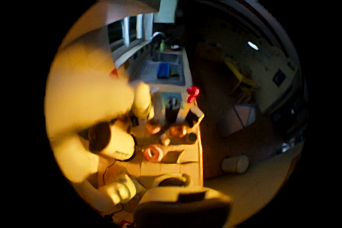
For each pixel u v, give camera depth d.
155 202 0.062
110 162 0.279
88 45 0.132
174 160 0.362
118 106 0.117
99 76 0.078
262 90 1.880
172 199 0.076
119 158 0.252
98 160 0.254
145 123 0.428
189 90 0.482
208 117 1.627
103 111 0.088
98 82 0.073
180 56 1.088
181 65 0.904
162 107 0.521
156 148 0.362
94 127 0.181
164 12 0.630
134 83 0.203
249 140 1.390
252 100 2.352
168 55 1.163
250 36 1.699
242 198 0.165
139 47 0.736
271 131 1.616
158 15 0.668
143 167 0.314
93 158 0.221
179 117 0.510
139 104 0.213
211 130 1.464
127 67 0.590
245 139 1.402
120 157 0.249
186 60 1.027
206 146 1.275
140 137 0.403
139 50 0.725
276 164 0.258
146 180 0.276
